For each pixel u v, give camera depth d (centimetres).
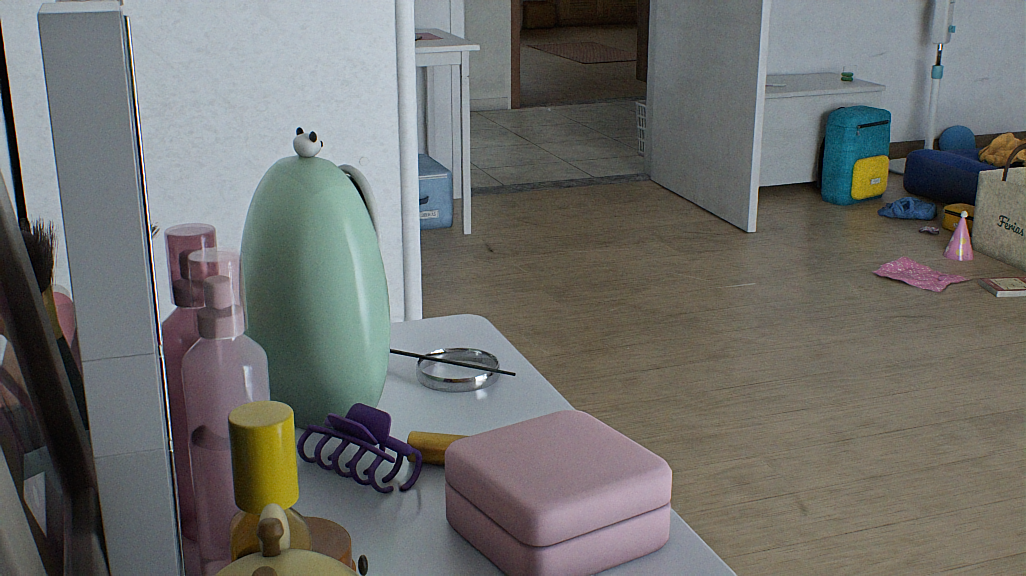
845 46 564.2
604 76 846.1
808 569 238.7
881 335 361.8
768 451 288.2
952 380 329.1
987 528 253.7
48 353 65.1
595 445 71.3
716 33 474.1
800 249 446.7
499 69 714.5
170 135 146.2
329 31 148.9
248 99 148.1
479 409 89.1
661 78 527.3
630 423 303.2
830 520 257.0
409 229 159.7
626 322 372.9
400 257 161.3
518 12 706.7
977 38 588.6
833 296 396.0
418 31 481.6
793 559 242.2
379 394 85.3
